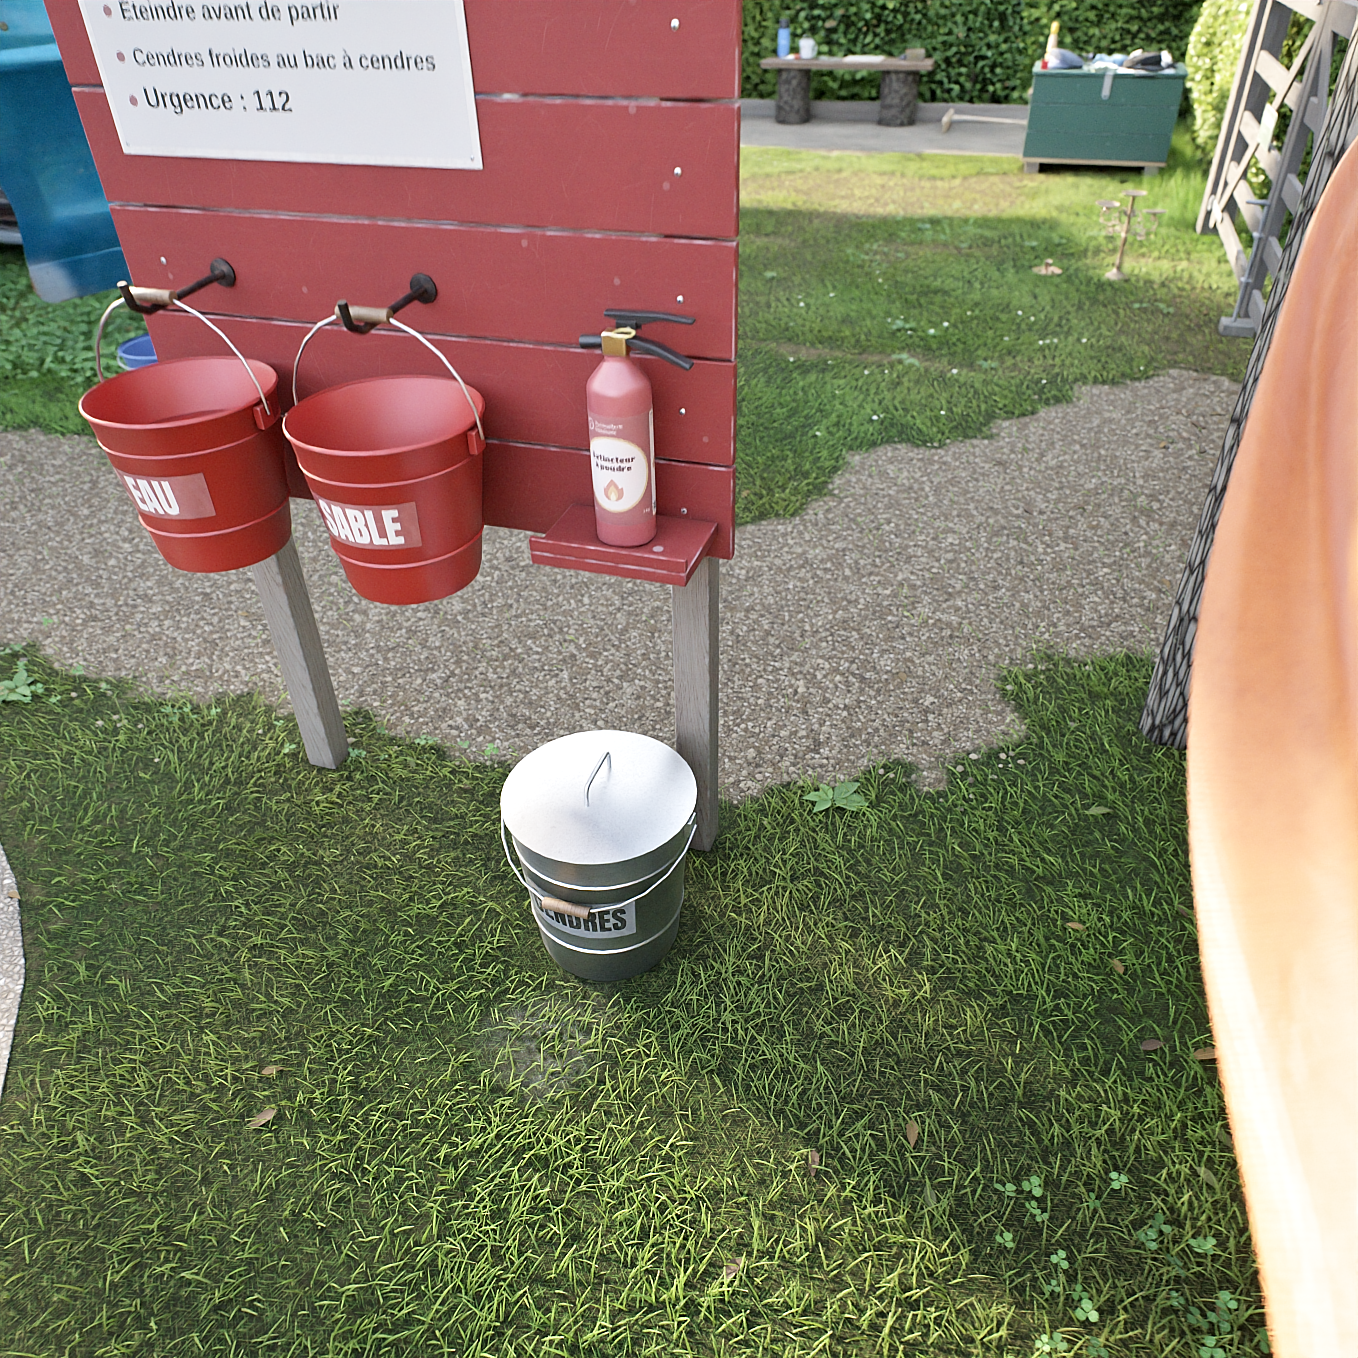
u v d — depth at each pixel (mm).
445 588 1427
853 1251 1316
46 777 2085
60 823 1977
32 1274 1315
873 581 2624
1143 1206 1341
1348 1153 563
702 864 1856
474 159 1270
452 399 1449
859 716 2187
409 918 1770
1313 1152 573
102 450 3386
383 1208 1373
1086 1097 1475
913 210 5824
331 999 1641
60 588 2683
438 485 1321
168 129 1375
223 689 2313
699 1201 1371
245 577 2708
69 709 2266
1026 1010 1597
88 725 2219
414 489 1305
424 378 1455
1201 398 3536
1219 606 794
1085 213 5682
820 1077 1513
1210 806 728
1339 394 864
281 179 1369
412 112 1261
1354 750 699
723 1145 1433
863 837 1890
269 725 2205
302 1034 1590
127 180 1442
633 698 2254
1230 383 3644
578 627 2483
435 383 1450
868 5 8082
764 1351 1227
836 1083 1505
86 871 1875
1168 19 7807
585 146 1224
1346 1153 563
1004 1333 1224
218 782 2062
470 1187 1393
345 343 1482
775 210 5895
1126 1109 1463
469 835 1928
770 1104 1478
